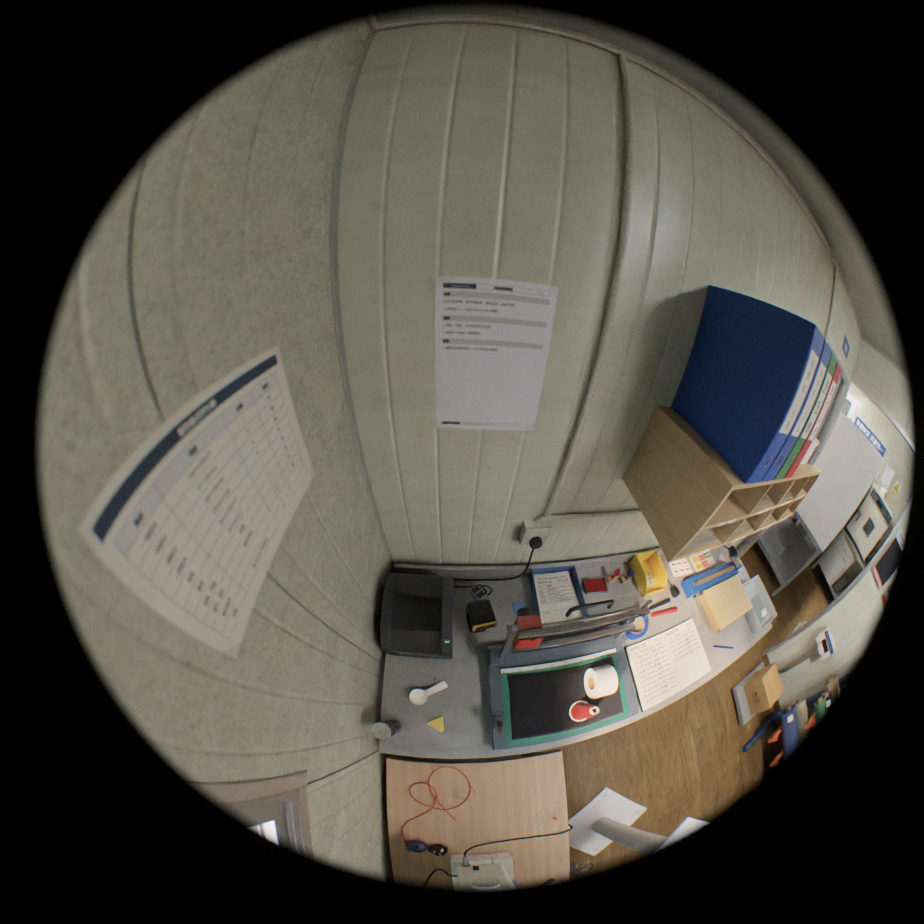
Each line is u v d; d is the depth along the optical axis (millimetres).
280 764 88
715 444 387
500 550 843
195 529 131
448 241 336
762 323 235
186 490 126
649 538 897
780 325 195
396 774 331
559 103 158
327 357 388
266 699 144
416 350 446
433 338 435
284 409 280
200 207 65
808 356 152
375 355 446
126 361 55
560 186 274
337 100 112
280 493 274
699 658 516
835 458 698
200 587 120
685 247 307
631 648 620
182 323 103
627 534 853
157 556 82
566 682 544
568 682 543
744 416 310
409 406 513
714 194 208
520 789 305
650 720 763
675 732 618
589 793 432
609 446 595
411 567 836
